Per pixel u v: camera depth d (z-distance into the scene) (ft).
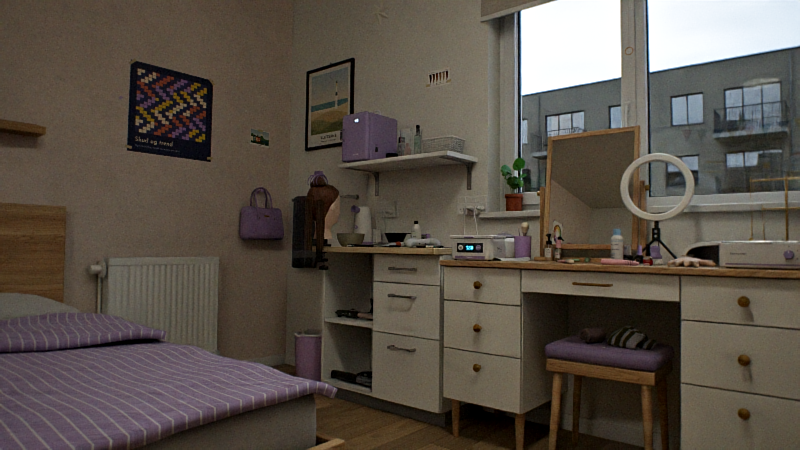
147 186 9.715
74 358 4.815
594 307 7.653
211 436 3.535
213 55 10.775
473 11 9.174
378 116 9.708
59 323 6.137
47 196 8.469
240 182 11.216
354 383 9.222
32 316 6.243
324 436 4.399
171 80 10.088
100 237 9.078
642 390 5.931
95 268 8.744
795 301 4.938
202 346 10.147
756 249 5.182
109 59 9.228
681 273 5.518
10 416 3.180
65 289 8.645
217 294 10.406
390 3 10.417
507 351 6.847
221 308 10.824
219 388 3.937
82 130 8.883
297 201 11.422
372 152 9.570
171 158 10.072
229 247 10.991
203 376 4.223
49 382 3.983
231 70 11.089
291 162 12.166
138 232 9.576
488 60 8.955
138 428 3.109
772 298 5.057
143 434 3.081
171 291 9.715
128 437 3.015
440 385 7.799
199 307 10.132
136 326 5.937
